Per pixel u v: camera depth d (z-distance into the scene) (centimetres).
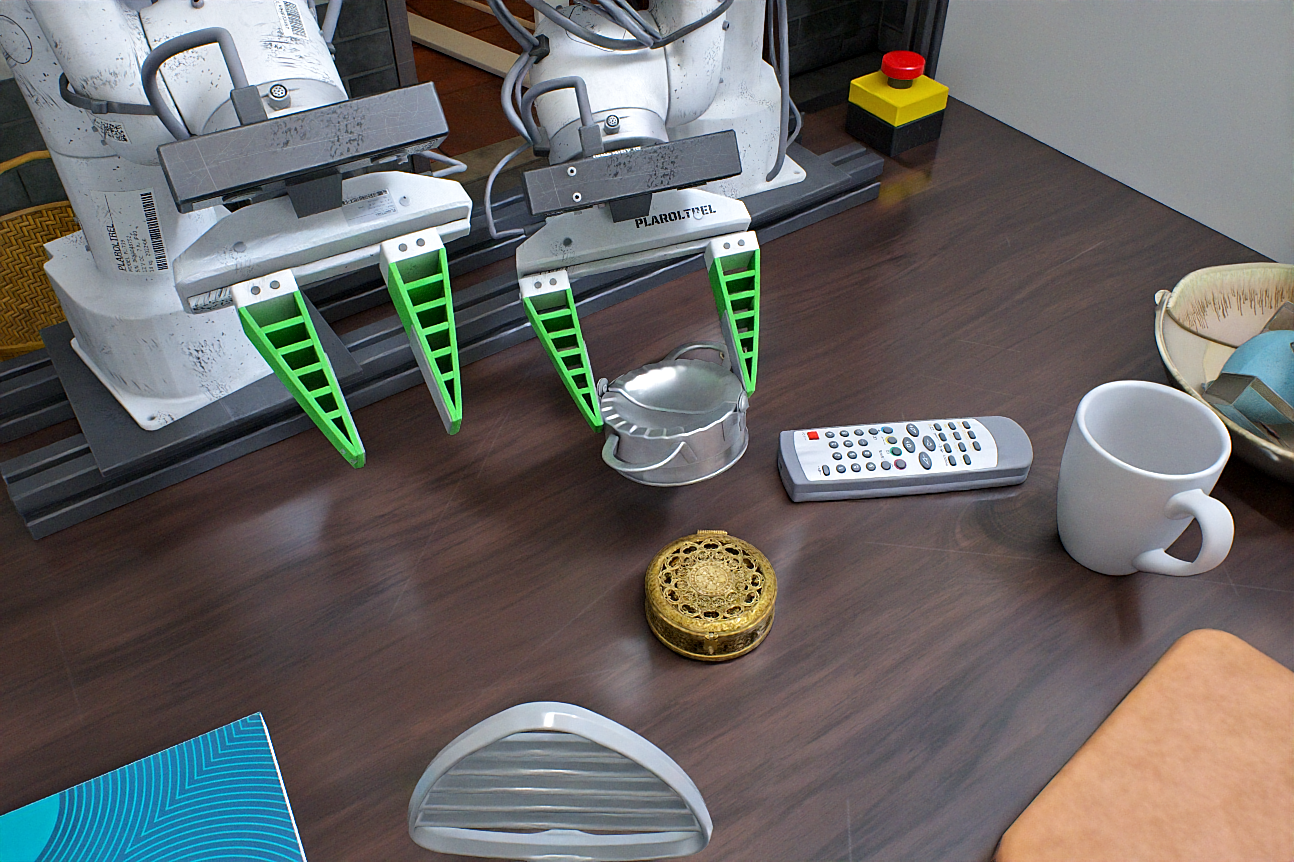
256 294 51.8
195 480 74.8
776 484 74.0
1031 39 104.6
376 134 49.2
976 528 70.9
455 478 74.7
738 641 62.4
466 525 71.5
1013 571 68.3
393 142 49.5
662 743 59.6
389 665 63.5
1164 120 96.3
